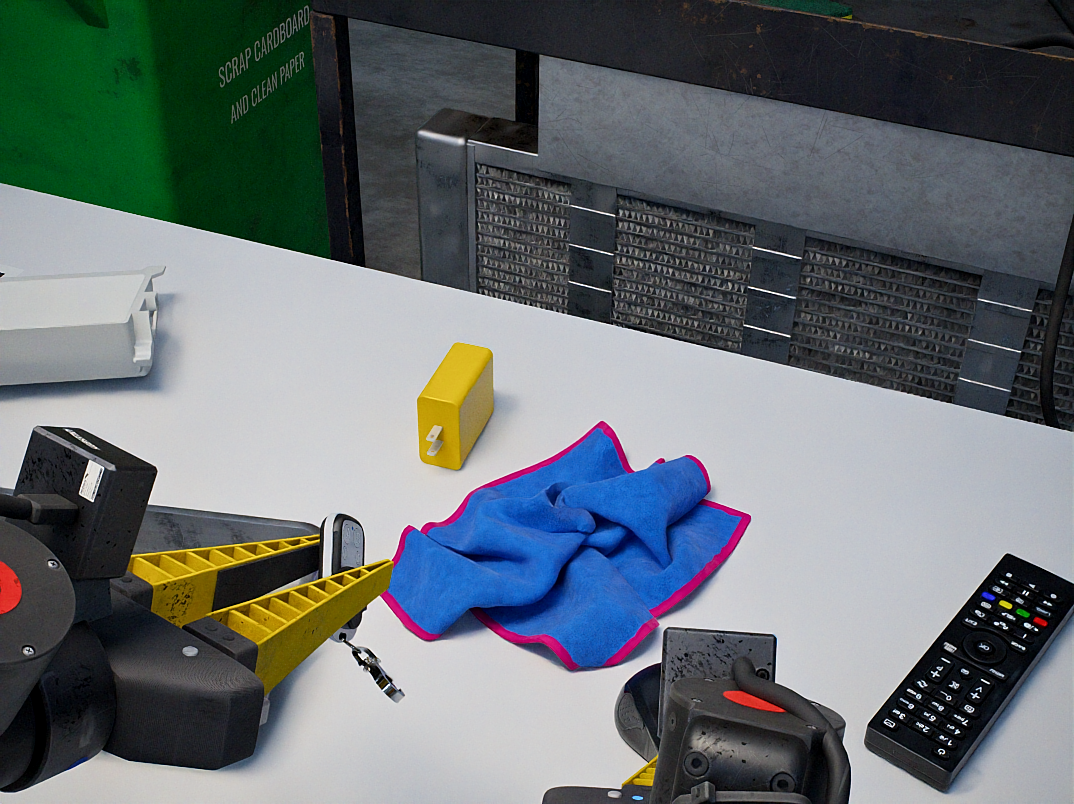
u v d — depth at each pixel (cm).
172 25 154.5
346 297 116.6
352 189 134.4
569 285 130.8
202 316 114.1
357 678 83.4
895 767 78.6
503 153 126.0
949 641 83.7
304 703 81.9
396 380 107.4
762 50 108.3
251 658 53.6
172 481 97.6
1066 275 101.2
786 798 40.9
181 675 50.0
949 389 120.7
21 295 110.0
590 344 111.5
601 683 83.3
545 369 108.7
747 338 126.0
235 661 51.6
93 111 158.4
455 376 97.7
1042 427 103.6
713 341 128.2
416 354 110.1
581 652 83.2
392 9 120.2
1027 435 102.8
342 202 134.5
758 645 52.3
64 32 152.9
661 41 111.4
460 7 117.3
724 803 41.1
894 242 113.5
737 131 113.9
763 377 108.2
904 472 99.2
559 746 79.6
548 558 86.9
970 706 79.5
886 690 83.1
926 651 83.1
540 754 79.1
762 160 114.4
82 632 49.4
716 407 105.1
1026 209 107.4
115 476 47.2
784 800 40.8
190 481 97.6
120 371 103.3
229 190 176.1
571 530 90.2
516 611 87.6
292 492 96.8
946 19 122.8
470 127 128.7
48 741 47.4
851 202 113.2
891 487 97.9
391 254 259.7
